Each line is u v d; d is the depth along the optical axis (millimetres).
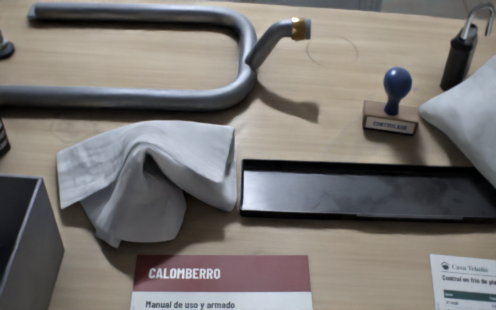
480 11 2405
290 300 477
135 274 486
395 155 592
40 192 436
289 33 614
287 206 541
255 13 747
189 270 491
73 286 477
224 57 685
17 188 447
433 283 494
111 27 716
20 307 405
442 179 571
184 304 470
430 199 554
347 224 532
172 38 705
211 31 718
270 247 512
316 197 550
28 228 415
